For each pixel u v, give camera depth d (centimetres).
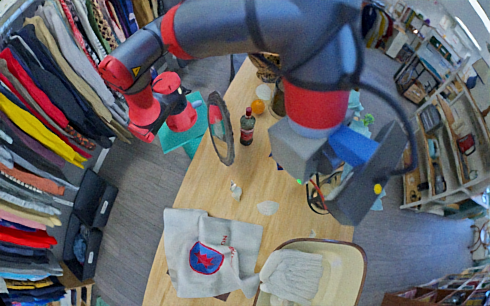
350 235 40.5
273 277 25.2
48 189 40.7
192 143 70.0
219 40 10.5
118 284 90.1
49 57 27.1
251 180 46.5
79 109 56.7
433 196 93.9
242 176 46.8
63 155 54.4
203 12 9.0
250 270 35.5
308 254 31.2
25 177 25.2
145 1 67.9
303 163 15.4
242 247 37.9
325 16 6.7
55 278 33.8
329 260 36.1
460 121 71.8
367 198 10.8
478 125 55.7
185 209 41.1
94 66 62.9
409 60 196.3
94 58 58.6
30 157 38.7
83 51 50.0
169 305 28.7
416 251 114.1
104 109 75.8
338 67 9.2
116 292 85.1
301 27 7.8
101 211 107.2
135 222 121.5
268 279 26.3
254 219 41.9
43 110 35.6
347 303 25.2
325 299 30.5
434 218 131.5
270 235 40.3
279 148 18.1
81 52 44.5
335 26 6.6
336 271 33.9
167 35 11.2
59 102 41.5
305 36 8.2
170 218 39.1
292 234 40.6
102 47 60.7
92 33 46.2
